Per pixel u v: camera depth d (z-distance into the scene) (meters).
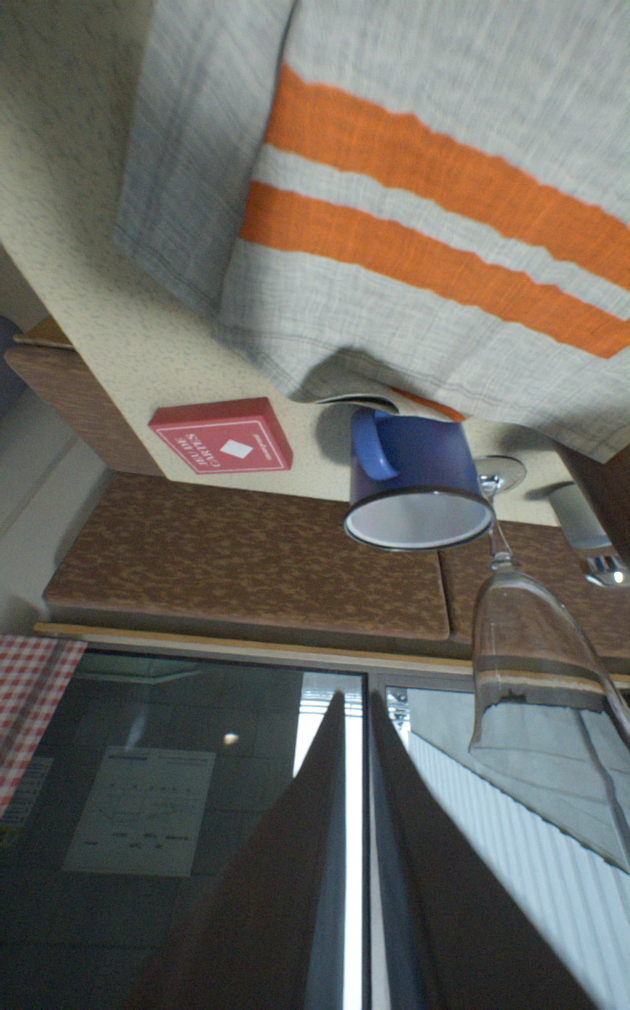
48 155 0.103
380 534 0.202
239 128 0.090
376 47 0.074
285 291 0.127
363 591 0.769
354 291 0.130
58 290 0.143
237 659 0.719
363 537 0.193
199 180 0.101
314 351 0.157
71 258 0.130
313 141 0.086
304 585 0.760
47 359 0.545
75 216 0.117
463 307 0.132
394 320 0.140
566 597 0.825
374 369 0.162
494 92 0.082
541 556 0.891
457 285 0.125
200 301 0.141
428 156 0.094
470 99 0.084
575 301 0.127
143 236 0.120
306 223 0.105
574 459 0.178
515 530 0.935
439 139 0.090
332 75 0.076
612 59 0.077
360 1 0.067
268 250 0.110
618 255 0.112
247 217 0.103
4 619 0.712
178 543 0.785
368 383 0.171
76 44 0.083
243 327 0.138
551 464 0.231
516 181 0.097
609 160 0.092
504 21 0.073
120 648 0.704
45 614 0.728
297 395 0.171
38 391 0.603
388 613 0.745
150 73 0.080
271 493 0.909
